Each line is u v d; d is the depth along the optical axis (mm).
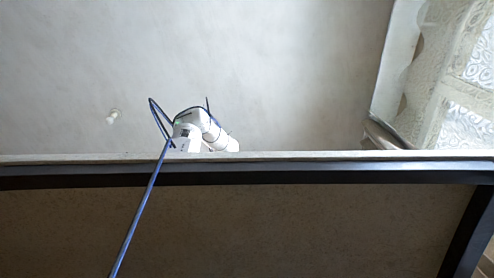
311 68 2349
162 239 871
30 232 841
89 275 932
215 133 1126
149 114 2507
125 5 2112
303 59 2314
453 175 728
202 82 2382
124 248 448
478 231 814
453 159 758
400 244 899
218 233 866
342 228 865
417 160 753
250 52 2278
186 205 813
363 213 839
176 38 2220
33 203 795
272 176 721
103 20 2156
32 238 852
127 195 791
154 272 936
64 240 860
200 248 893
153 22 2166
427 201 822
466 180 736
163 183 723
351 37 2246
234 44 2248
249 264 931
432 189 802
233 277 957
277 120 2558
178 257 908
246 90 2422
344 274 960
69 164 737
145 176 712
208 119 1043
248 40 2236
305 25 2197
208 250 897
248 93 2435
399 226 864
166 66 2317
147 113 2502
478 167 730
